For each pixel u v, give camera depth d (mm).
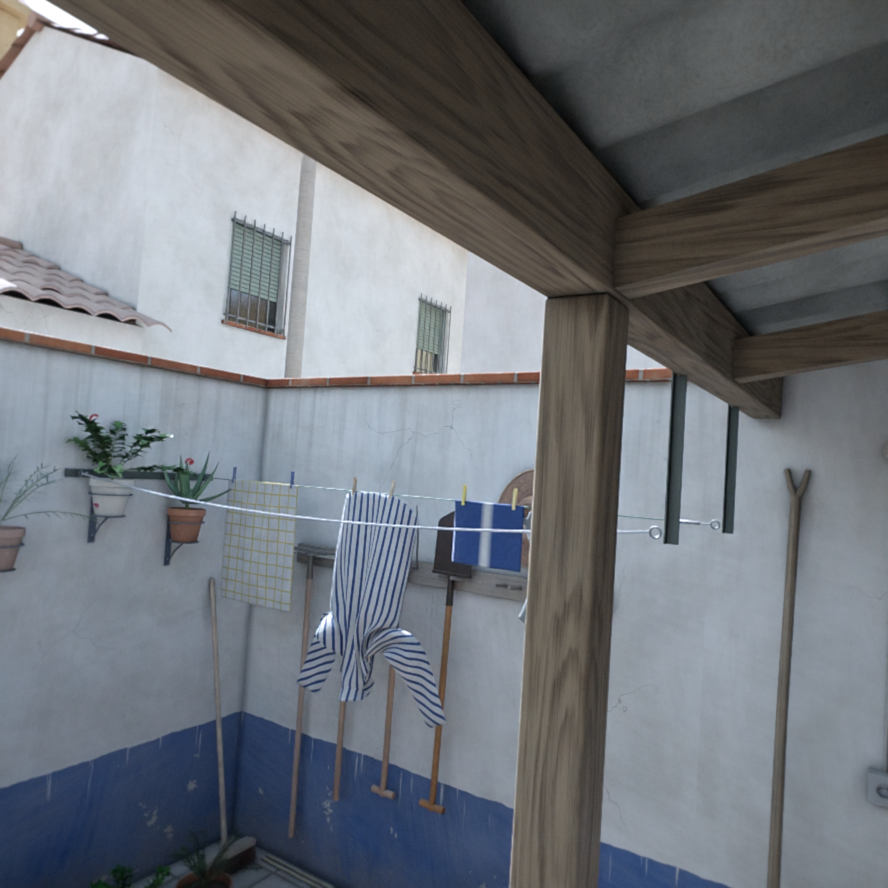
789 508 2200
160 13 381
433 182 580
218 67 430
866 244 1261
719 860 2236
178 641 3158
